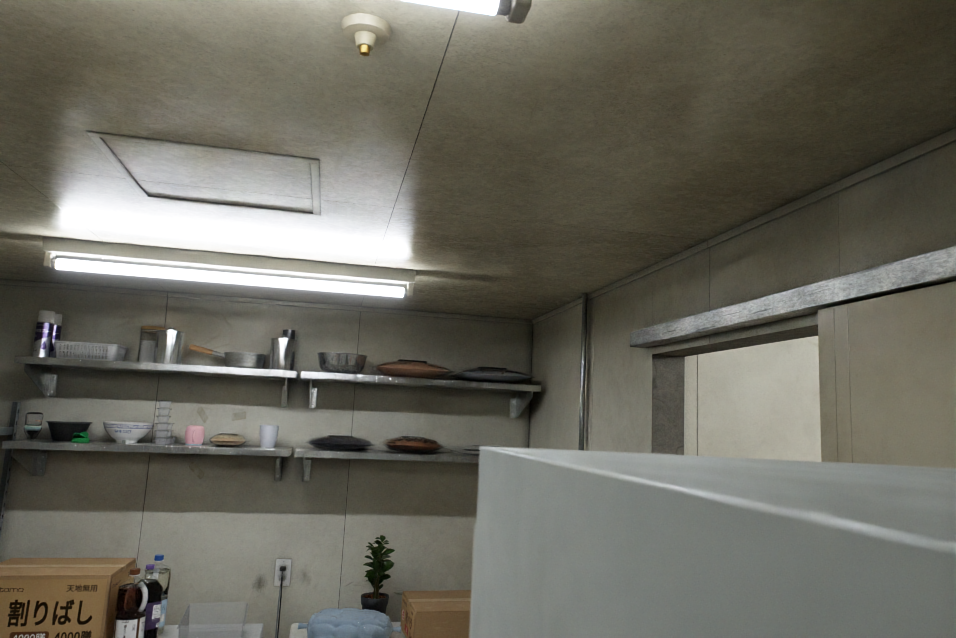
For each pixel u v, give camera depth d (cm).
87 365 311.8
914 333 129.1
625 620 15.0
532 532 21.8
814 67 110.1
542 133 138.7
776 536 10.3
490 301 333.3
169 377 346.1
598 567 16.6
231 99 130.7
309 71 118.5
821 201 163.2
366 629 298.5
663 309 235.6
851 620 8.8
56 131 151.0
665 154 146.5
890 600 8.3
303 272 263.4
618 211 186.1
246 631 318.8
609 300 282.0
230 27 106.5
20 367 334.1
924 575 7.9
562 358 333.3
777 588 10.2
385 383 344.1
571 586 18.2
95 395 338.7
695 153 145.3
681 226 197.1
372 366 366.1
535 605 21.0
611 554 15.9
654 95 121.1
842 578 9.0
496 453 27.1
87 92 131.4
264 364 355.6
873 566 8.6
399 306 361.2
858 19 97.4
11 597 276.8
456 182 169.4
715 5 95.3
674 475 16.6
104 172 175.6
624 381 262.0
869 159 145.0
